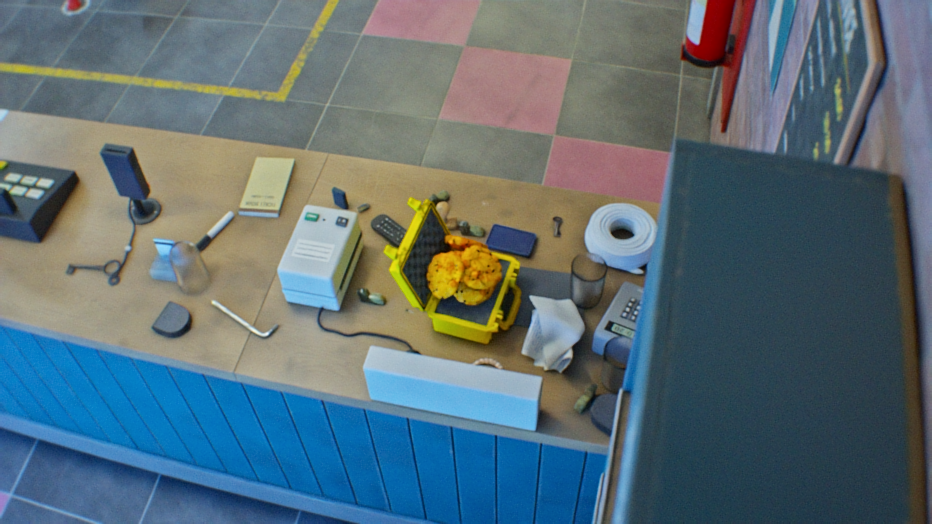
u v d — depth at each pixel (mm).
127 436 2579
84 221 2258
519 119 3804
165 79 4062
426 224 1971
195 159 2383
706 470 760
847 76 1234
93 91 4037
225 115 3886
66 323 2057
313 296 2029
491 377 1791
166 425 2423
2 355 2359
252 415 2215
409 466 2225
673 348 839
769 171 977
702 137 3711
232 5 4401
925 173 896
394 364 1817
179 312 2044
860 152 1189
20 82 4115
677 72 3971
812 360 824
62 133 2474
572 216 2215
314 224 2060
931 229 854
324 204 2265
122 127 2477
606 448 1835
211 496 2780
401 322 2036
